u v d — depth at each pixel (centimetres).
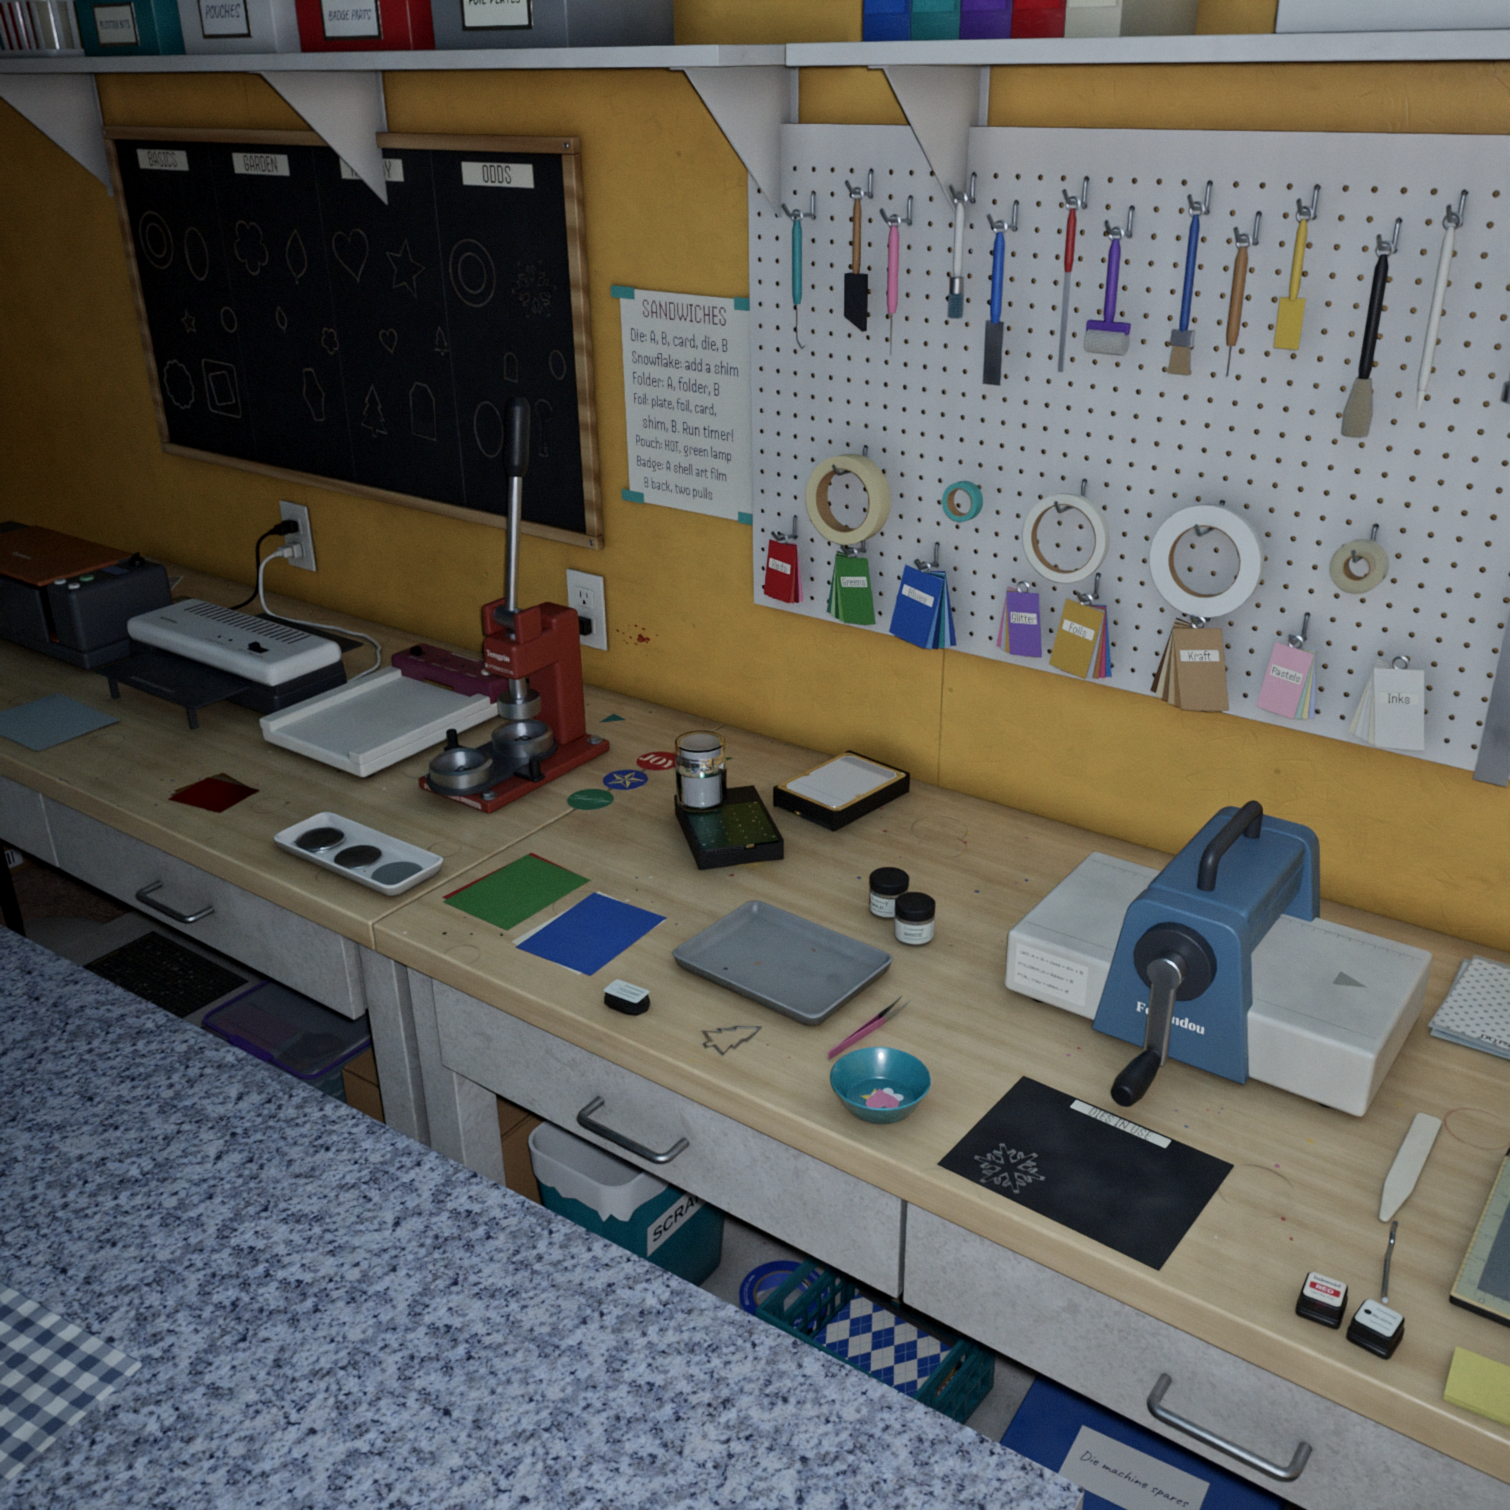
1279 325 139.1
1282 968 137.5
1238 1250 115.5
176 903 189.3
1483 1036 138.6
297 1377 120.4
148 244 245.7
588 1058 148.1
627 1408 117.2
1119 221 147.4
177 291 245.8
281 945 176.9
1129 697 168.7
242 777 194.2
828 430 176.9
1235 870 136.4
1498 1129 127.9
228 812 185.2
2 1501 110.4
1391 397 138.2
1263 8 135.2
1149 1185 122.1
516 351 204.8
